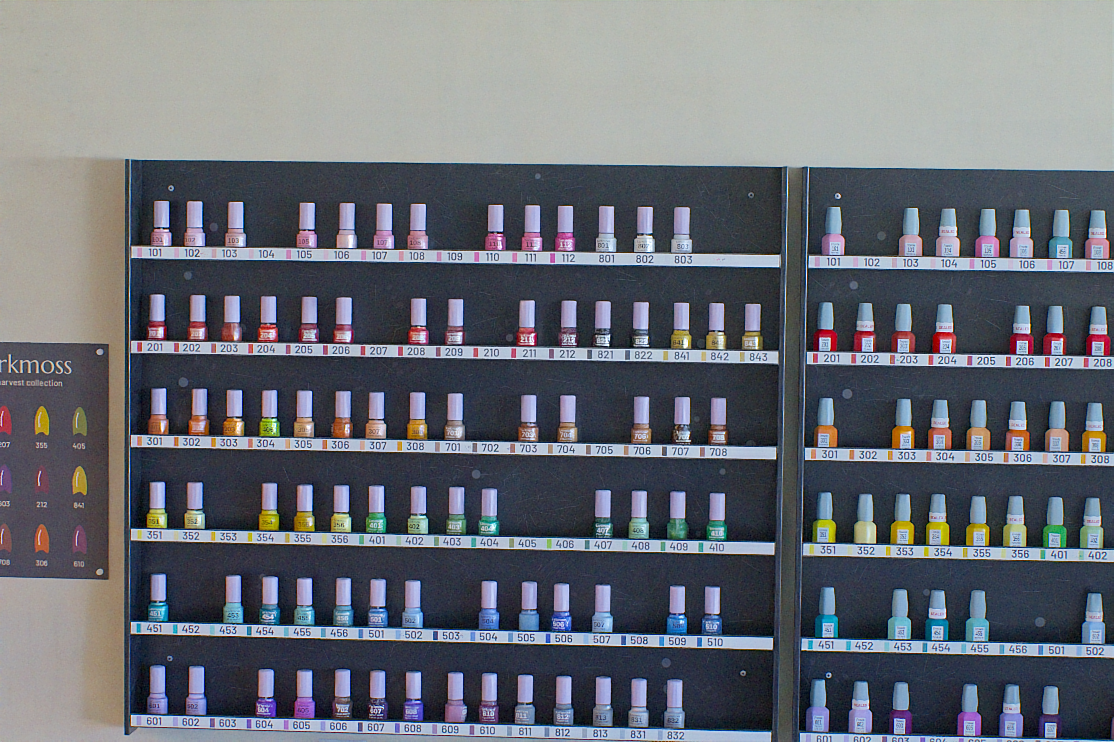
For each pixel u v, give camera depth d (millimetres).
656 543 3601
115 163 3701
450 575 3696
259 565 3715
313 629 3644
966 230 3613
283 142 3681
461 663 3702
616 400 3663
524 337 3616
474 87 3657
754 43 3624
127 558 3658
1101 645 3565
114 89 3694
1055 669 3640
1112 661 3634
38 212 3713
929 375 3629
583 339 3661
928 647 3582
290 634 3647
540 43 3646
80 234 3711
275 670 3723
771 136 3630
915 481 3639
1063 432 3583
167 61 3686
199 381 3705
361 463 3695
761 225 3633
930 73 3609
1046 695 3601
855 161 3624
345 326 3640
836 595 3657
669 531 3632
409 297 3676
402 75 3663
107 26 3690
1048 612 3636
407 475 3691
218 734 3740
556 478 3676
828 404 3591
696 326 3648
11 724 3762
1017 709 3610
